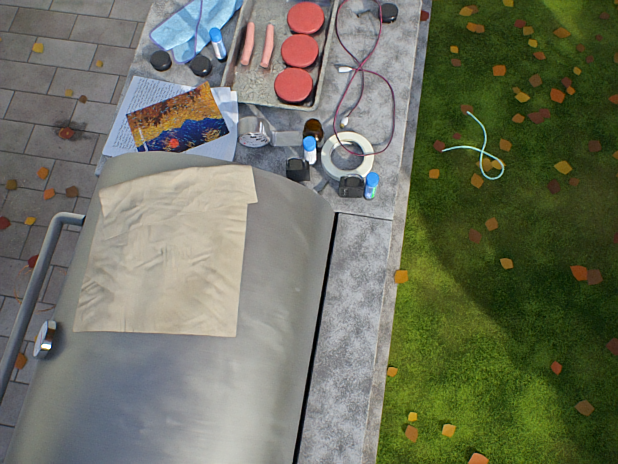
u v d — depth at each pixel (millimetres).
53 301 1974
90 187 2126
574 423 1779
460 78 2245
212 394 807
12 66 2335
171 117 1184
